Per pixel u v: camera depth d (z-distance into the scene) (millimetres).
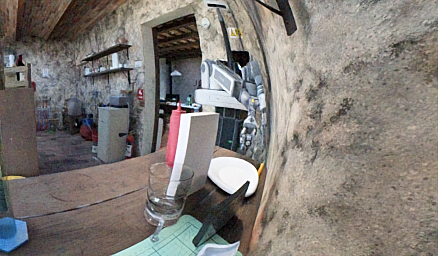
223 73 476
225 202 107
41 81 4265
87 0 2218
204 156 243
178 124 385
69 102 3877
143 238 190
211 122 230
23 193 354
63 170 2156
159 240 172
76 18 2978
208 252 64
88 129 3305
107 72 2591
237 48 577
